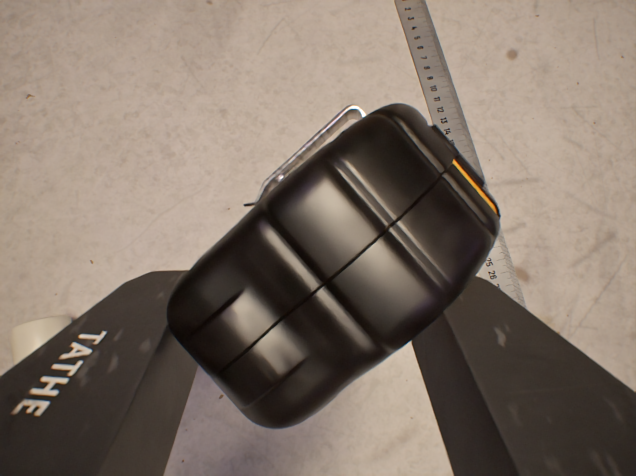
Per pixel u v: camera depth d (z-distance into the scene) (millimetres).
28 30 321
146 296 90
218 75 323
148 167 302
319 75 329
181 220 294
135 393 67
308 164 76
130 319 83
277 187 77
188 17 333
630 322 299
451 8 353
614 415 64
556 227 312
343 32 340
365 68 333
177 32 329
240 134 312
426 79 333
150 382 73
